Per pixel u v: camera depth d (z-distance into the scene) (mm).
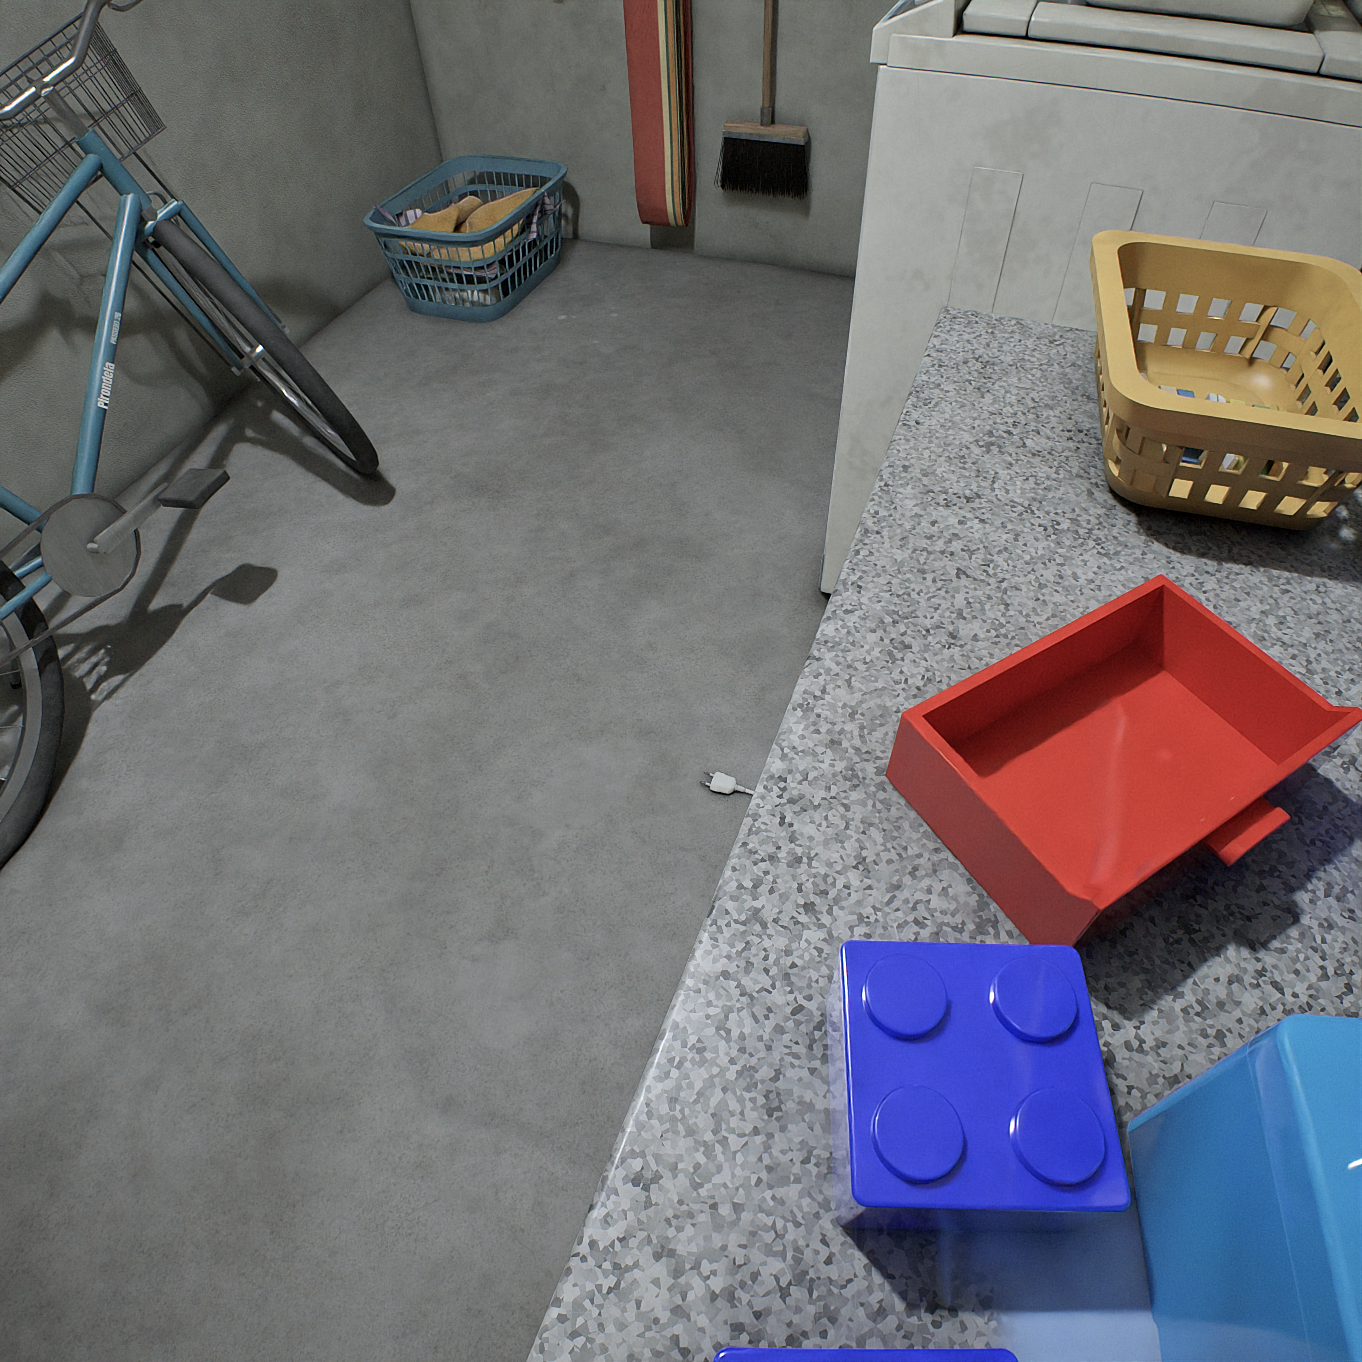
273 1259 983
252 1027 1166
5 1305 945
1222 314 1029
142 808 1403
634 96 2200
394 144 2492
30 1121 1084
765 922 346
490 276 2323
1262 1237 203
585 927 1251
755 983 330
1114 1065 305
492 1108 1093
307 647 1628
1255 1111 214
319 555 1797
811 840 369
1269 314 554
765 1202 281
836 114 2216
